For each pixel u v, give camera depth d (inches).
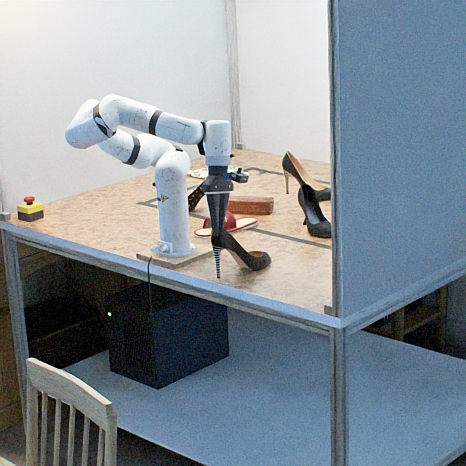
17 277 160.93
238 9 184.81
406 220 123.40
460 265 134.78
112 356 169.65
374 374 166.10
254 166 180.32
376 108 115.19
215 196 127.60
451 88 125.36
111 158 172.67
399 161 120.18
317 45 175.45
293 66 179.99
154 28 174.07
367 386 162.34
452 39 123.68
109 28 167.28
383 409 155.12
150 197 165.47
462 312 194.36
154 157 136.10
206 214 156.03
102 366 172.90
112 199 165.32
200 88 184.25
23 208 156.01
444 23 121.87
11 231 156.45
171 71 178.60
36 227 153.56
